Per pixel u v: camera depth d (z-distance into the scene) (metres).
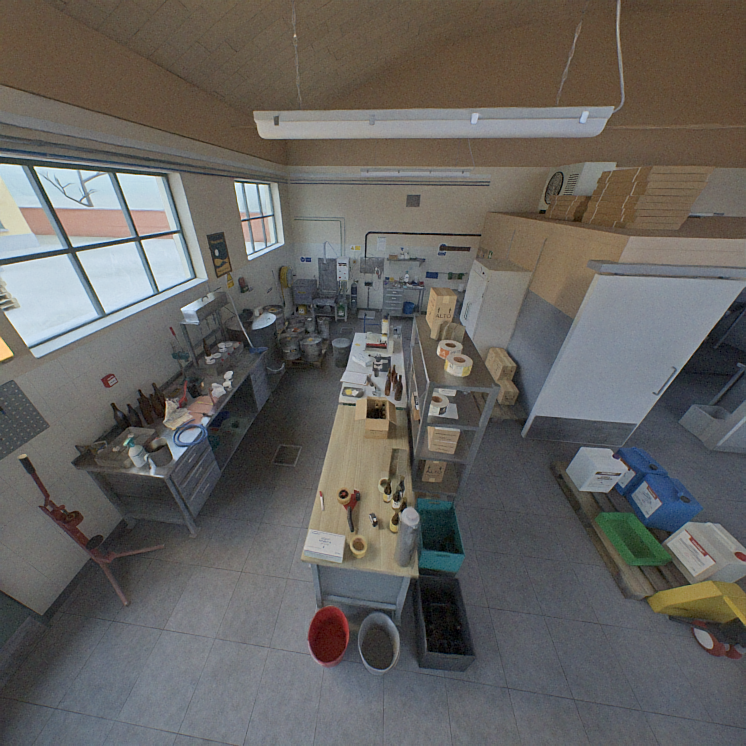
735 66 4.446
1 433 1.652
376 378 3.131
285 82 3.865
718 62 4.444
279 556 2.365
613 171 3.095
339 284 6.660
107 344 2.277
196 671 1.792
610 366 2.894
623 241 2.426
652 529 2.463
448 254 6.395
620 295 2.521
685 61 4.478
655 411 4.038
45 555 1.939
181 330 3.113
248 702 1.685
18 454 1.753
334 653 1.867
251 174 4.341
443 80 4.909
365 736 1.584
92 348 2.160
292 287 6.441
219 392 2.809
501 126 1.150
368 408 2.580
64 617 2.010
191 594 2.134
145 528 2.549
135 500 2.388
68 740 1.561
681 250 2.368
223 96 3.472
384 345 3.649
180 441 2.285
